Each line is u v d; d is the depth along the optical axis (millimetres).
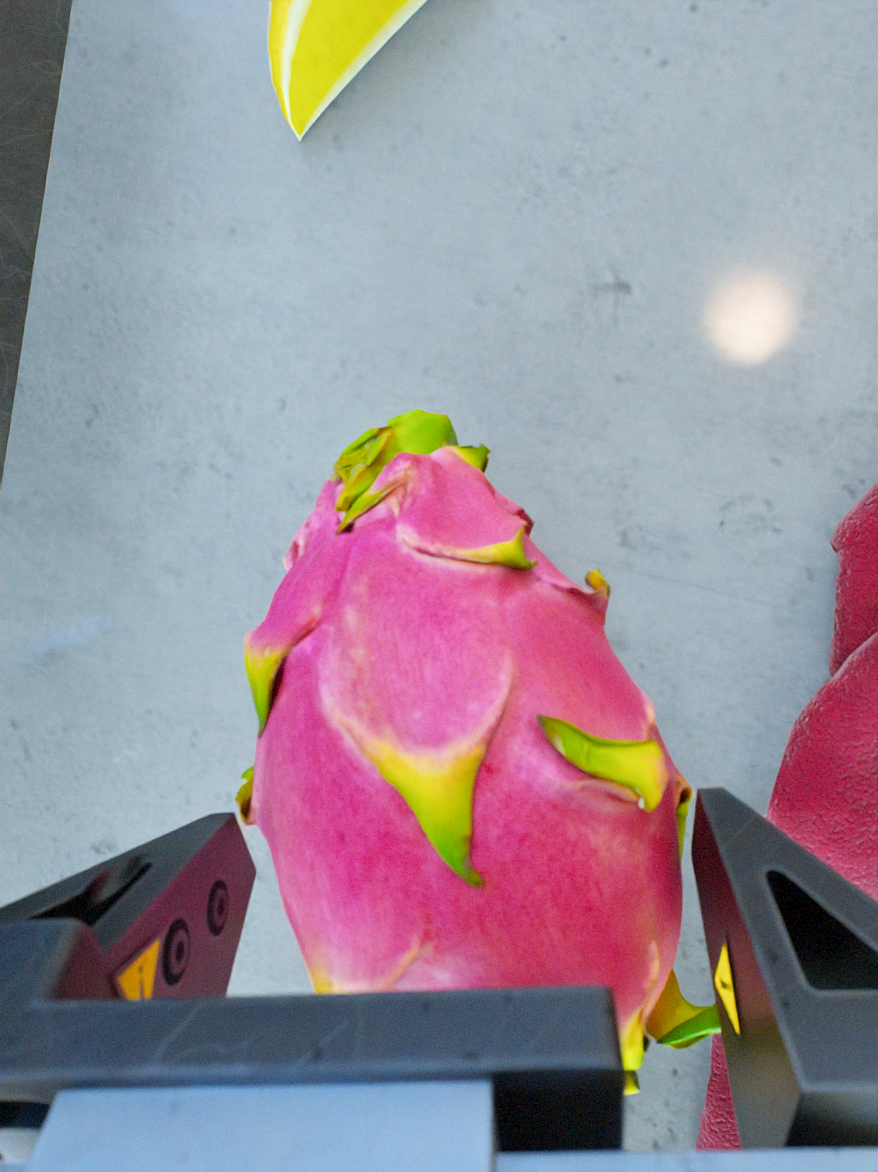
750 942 99
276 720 119
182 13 162
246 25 162
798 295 163
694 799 179
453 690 105
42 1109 76
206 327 171
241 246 168
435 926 103
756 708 175
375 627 112
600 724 111
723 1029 116
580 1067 65
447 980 106
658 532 171
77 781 187
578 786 104
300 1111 66
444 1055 67
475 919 103
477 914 103
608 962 108
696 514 170
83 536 179
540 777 104
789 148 159
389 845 104
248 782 139
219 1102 68
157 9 162
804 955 109
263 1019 71
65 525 179
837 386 165
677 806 139
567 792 104
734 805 118
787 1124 89
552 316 166
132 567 179
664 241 163
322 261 167
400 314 168
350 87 162
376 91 162
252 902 189
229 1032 70
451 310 167
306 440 173
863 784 152
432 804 101
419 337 168
